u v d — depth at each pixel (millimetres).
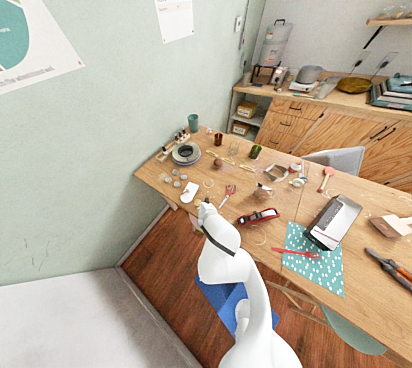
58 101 457
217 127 1808
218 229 255
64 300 699
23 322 523
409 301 438
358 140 1295
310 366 891
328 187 705
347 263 510
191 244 1403
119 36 511
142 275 1277
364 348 548
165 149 907
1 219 476
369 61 1223
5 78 356
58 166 543
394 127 1095
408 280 468
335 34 1222
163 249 1397
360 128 1222
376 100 1076
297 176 763
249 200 700
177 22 673
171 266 1300
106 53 503
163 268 1296
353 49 1225
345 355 905
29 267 632
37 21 356
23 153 446
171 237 1462
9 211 484
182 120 1088
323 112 1287
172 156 916
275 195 704
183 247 1392
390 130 1120
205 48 923
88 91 511
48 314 600
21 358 445
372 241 545
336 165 919
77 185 639
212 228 274
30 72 384
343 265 508
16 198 483
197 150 890
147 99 736
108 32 481
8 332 475
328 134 1401
